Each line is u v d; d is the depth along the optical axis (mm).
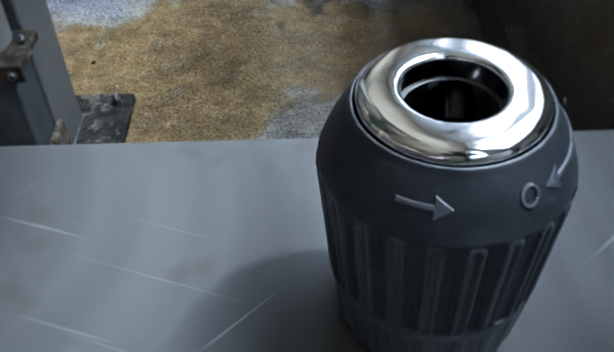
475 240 111
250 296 160
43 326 156
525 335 151
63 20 1914
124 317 157
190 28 1868
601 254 165
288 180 185
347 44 1796
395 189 111
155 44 1823
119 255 170
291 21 1876
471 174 108
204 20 1892
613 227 171
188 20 1895
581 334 151
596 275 161
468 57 123
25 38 1258
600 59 1190
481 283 119
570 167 117
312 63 1745
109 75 1738
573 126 1325
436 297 121
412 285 121
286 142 195
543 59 1490
